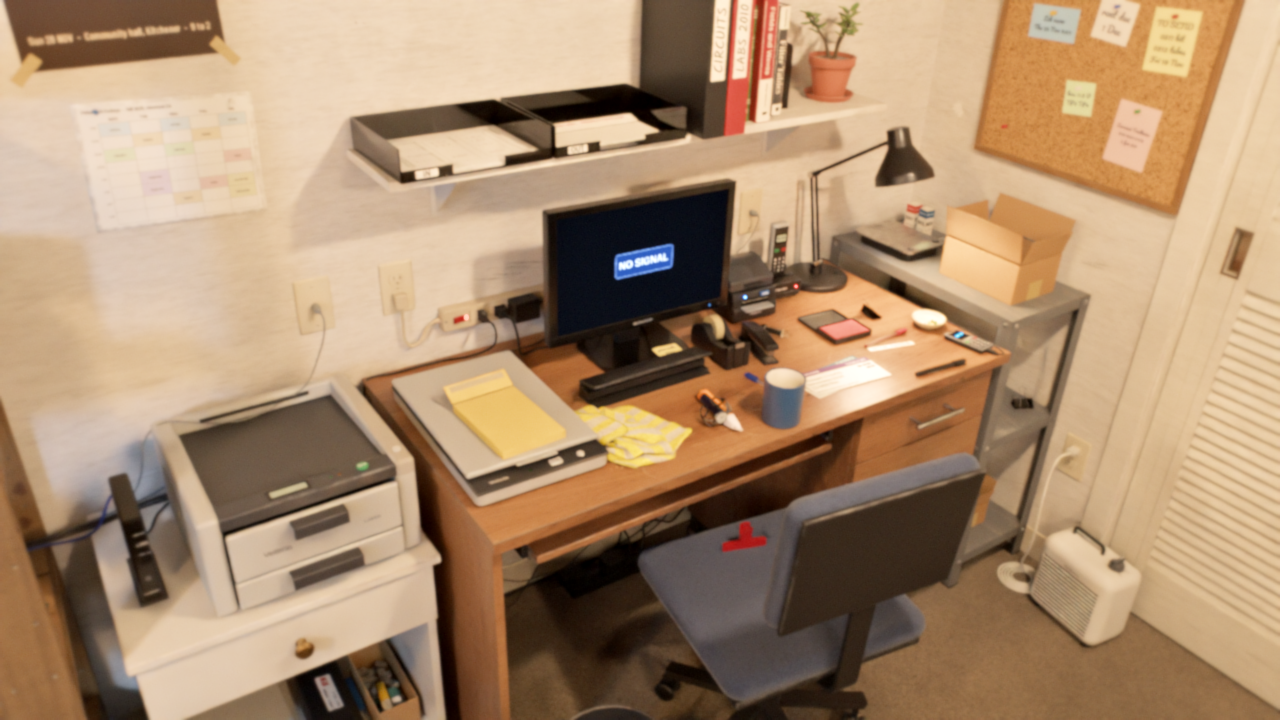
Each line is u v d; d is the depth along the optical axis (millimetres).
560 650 2380
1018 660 2399
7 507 1263
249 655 1645
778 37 2046
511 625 2448
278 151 1759
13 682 1370
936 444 2272
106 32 1533
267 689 2110
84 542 1868
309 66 1727
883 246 2558
